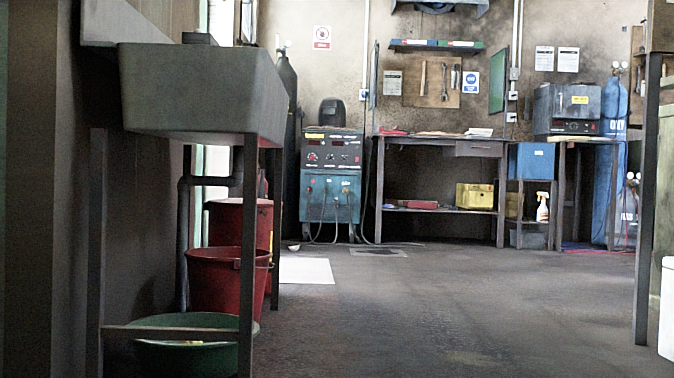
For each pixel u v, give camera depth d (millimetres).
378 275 3234
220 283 1970
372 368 1713
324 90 5228
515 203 5015
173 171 2384
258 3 5147
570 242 5132
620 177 5036
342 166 4511
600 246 4978
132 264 1898
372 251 4160
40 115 1316
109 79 1639
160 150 2181
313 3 5201
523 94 5265
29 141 1317
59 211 1352
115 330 1414
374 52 4837
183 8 2458
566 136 4613
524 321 2327
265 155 4721
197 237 3786
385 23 5219
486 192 4701
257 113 1408
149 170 2050
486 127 5268
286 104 2244
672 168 2541
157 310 2215
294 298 2593
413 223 5283
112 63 1658
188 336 1418
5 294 1327
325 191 4400
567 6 5247
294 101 4671
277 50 4596
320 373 1656
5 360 1332
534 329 2211
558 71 5264
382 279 3119
